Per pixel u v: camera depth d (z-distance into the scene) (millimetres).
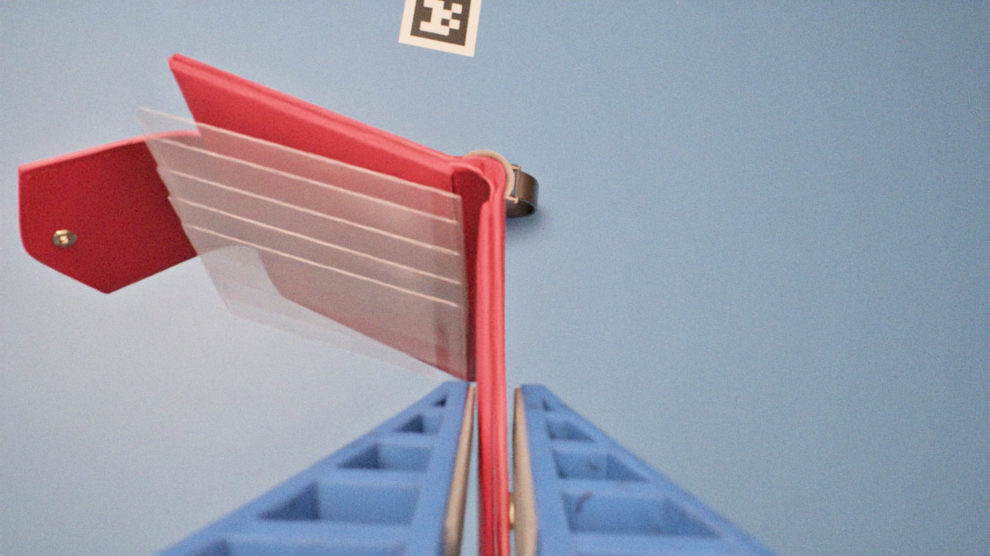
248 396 442
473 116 521
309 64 508
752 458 492
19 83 466
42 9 482
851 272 545
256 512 64
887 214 565
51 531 405
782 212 548
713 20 583
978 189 588
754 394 505
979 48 629
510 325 485
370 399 455
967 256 569
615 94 548
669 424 488
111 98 475
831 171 566
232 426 436
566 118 534
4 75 466
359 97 508
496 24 544
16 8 479
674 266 519
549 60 545
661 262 518
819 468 499
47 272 440
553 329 490
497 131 521
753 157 556
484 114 523
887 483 506
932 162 587
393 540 61
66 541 405
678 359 501
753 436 496
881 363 530
